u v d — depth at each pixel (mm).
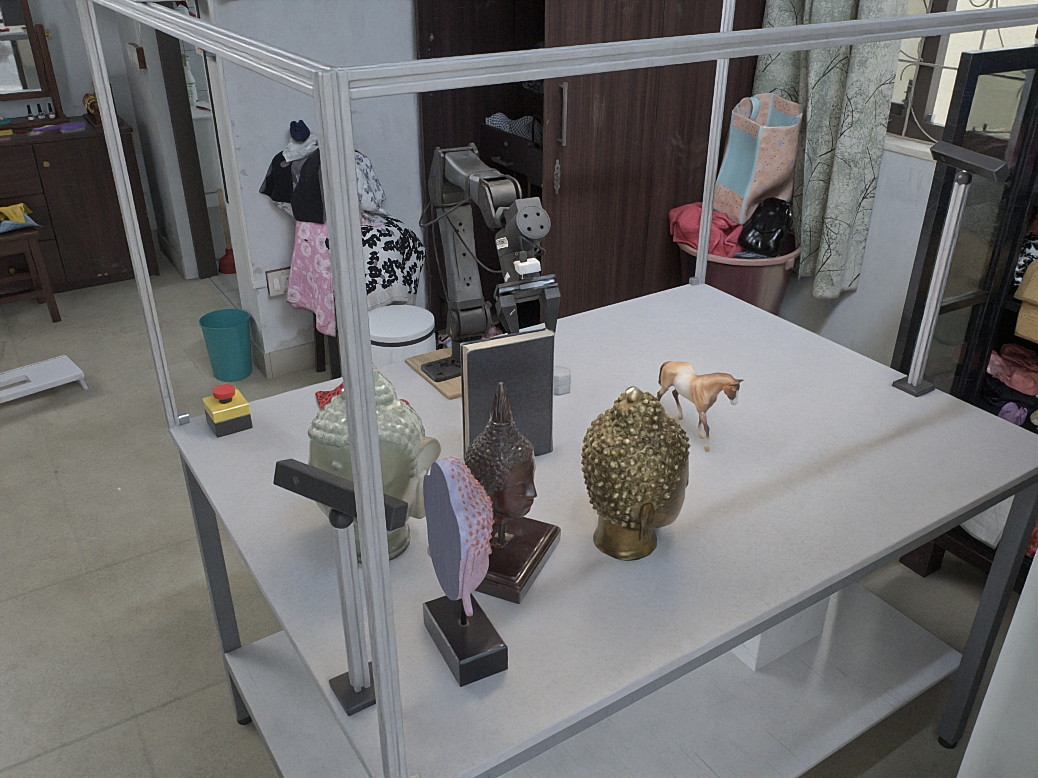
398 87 650
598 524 1388
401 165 3494
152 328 1605
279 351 3527
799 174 2947
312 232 3138
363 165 3120
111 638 2303
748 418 1737
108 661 2233
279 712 1805
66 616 2373
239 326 3433
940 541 2441
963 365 2229
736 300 2253
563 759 1709
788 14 2847
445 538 1089
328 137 637
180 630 2329
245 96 3073
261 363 3566
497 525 1292
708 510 1474
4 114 4231
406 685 1142
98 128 4140
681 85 2925
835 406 1780
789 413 1755
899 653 1954
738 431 1695
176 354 3743
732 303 2236
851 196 2775
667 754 1720
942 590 2477
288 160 3150
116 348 3791
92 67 1385
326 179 662
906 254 2802
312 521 1443
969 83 1770
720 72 2094
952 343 2745
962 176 1629
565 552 1377
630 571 1339
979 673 1902
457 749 1057
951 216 1672
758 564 1354
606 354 1981
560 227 2877
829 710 1816
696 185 3143
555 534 1375
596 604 1276
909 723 2074
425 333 2960
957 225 1677
